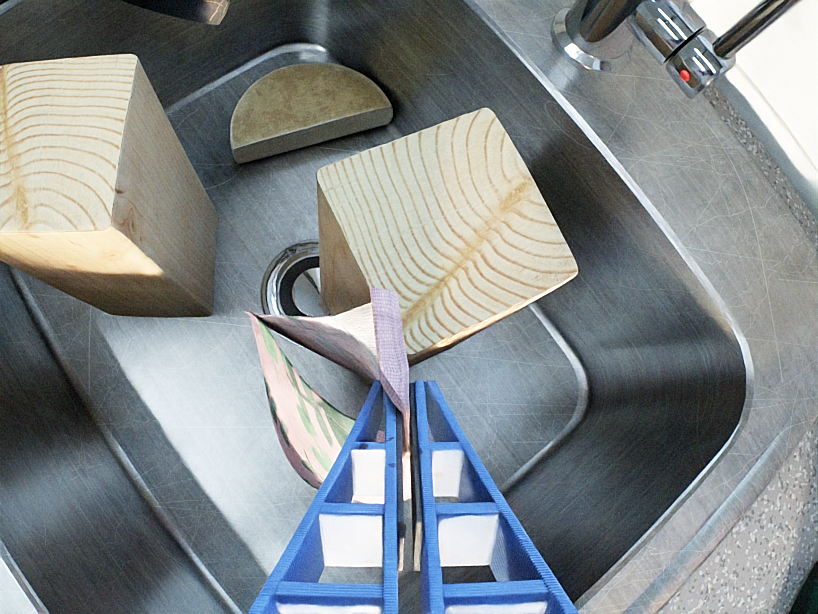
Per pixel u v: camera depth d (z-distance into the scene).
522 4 0.290
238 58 0.433
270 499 0.375
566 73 0.283
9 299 0.350
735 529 0.244
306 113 0.410
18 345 0.325
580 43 0.274
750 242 0.278
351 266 0.223
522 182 0.225
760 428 0.255
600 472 0.326
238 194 0.420
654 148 0.281
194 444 0.376
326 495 0.071
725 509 0.242
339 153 0.439
